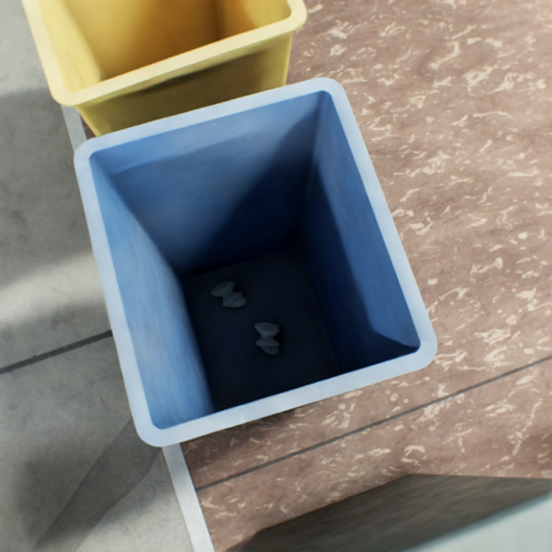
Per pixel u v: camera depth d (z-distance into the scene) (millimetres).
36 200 1083
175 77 662
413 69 1151
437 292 1042
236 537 943
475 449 978
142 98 676
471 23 1178
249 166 731
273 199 843
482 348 1019
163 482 964
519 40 1169
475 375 1007
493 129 1120
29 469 968
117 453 975
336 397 998
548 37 1171
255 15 792
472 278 1049
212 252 965
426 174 1097
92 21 906
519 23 1179
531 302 1039
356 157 602
